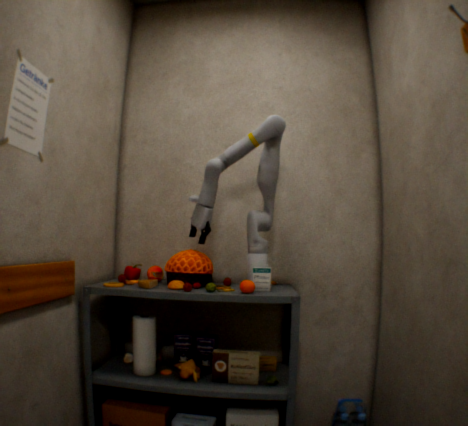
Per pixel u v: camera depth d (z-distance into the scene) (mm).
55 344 1228
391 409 1365
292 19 1818
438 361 1015
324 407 1672
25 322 1052
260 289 1451
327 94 1771
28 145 1068
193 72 1859
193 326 1774
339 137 1751
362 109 1746
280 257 1748
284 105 1793
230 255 1776
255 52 1828
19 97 995
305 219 1746
